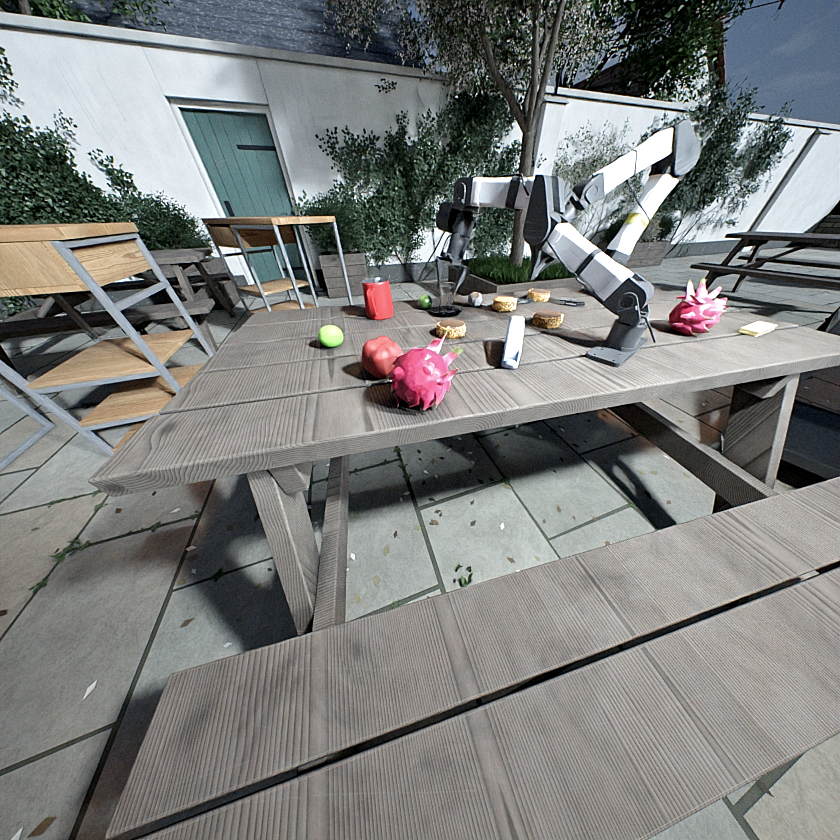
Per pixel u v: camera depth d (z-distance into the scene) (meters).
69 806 0.542
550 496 1.110
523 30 2.642
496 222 4.218
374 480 1.187
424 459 1.284
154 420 0.413
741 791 0.546
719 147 4.719
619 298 0.517
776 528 0.546
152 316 1.788
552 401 0.440
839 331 0.849
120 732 0.619
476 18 2.316
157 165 2.820
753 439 0.690
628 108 3.990
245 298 3.752
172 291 1.332
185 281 2.053
